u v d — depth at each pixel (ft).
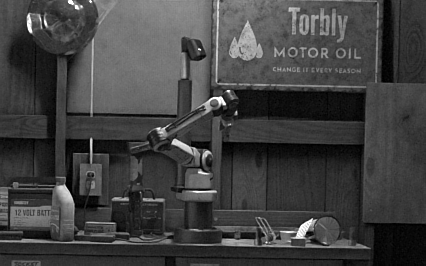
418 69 16.473
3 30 16.310
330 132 16.320
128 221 15.052
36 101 16.359
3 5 16.298
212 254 14.210
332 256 14.247
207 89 16.381
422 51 16.466
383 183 16.175
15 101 16.348
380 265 16.559
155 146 13.707
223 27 16.076
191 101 14.856
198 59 14.759
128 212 15.109
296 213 16.129
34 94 16.411
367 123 16.140
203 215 14.460
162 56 16.349
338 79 16.140
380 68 16.149
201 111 13.643
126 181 16.422
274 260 14.245
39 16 15.947
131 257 14.200
